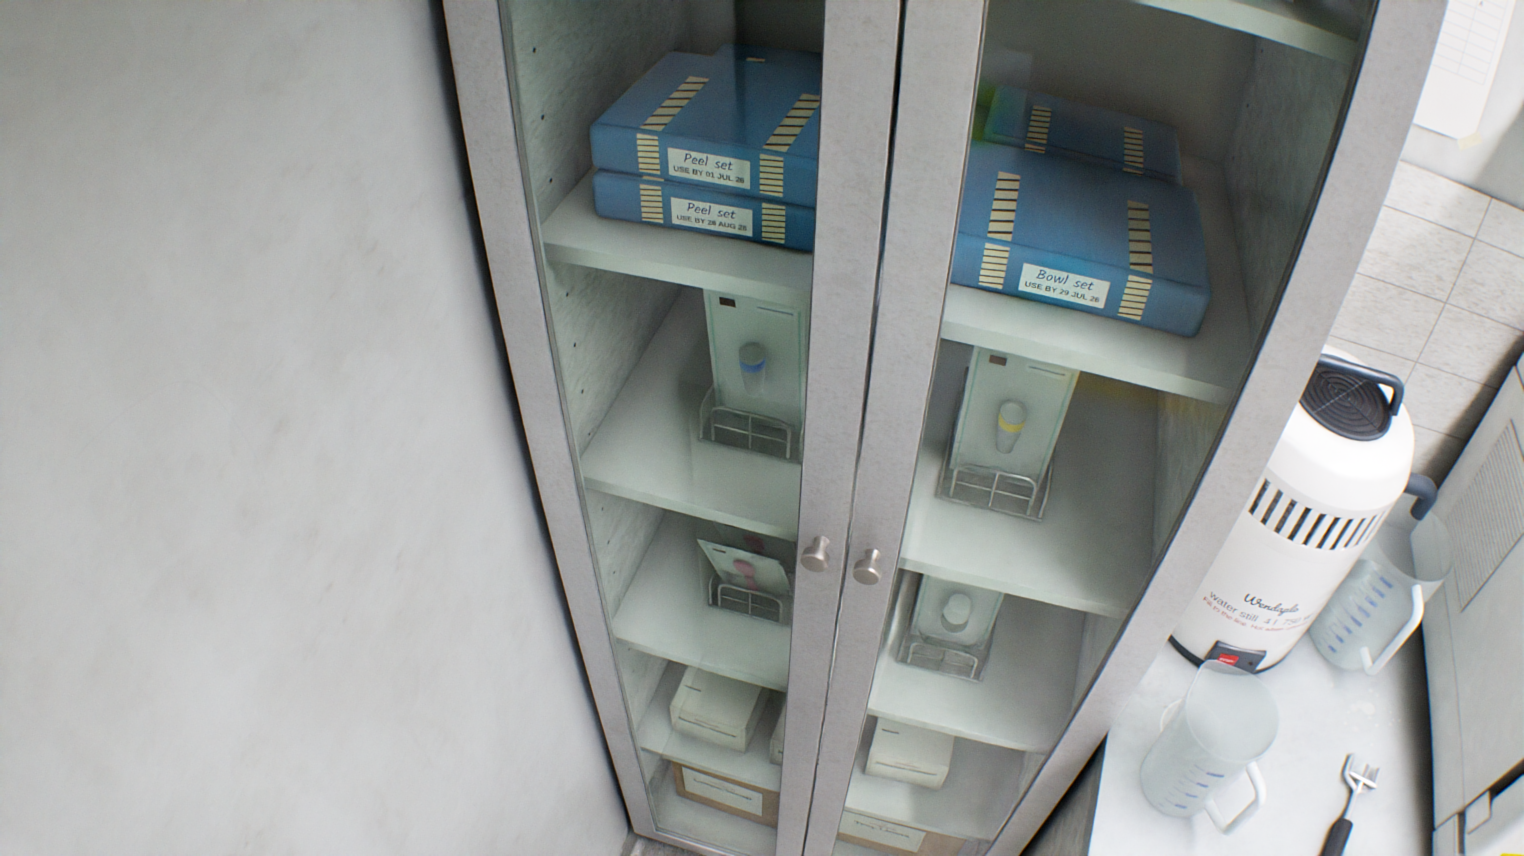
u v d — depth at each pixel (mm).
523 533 1017
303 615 653
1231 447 665
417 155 669
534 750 1176
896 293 675
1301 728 990
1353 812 901
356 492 696
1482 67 733
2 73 307
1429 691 977
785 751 1243
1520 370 900
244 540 573
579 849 1453
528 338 832
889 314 690
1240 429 650
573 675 1264
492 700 1020
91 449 425
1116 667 895
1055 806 1198
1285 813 914
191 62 428
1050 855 1118
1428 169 846
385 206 648
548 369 852
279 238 546
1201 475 697
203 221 475
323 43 530
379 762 796
